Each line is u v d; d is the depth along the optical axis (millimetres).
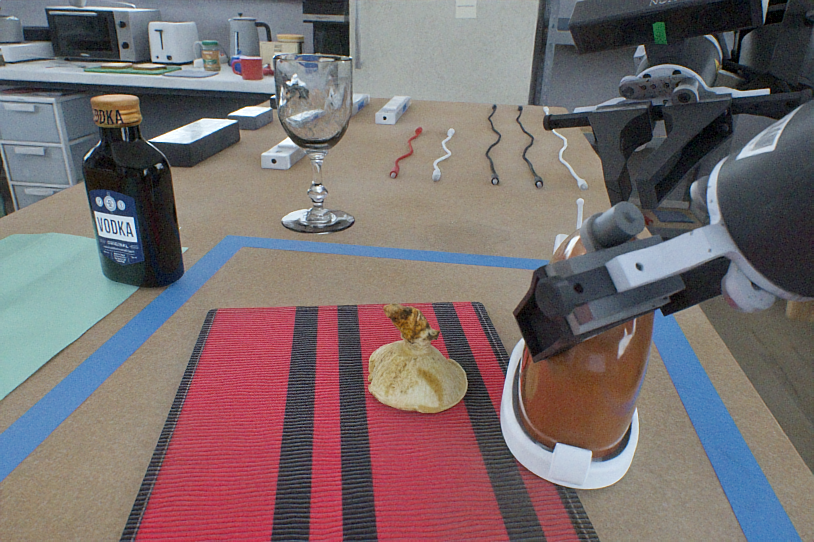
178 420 319
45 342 388
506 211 667
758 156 183
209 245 550
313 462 293
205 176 755
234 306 445
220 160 829
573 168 851
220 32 3182
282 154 793
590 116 445
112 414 328
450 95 2370
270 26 3138
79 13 2763
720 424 336
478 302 454
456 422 324
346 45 2899
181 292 462
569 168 841
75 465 292
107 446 305
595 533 259
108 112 414
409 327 332
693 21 401
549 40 2664
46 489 277
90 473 288
